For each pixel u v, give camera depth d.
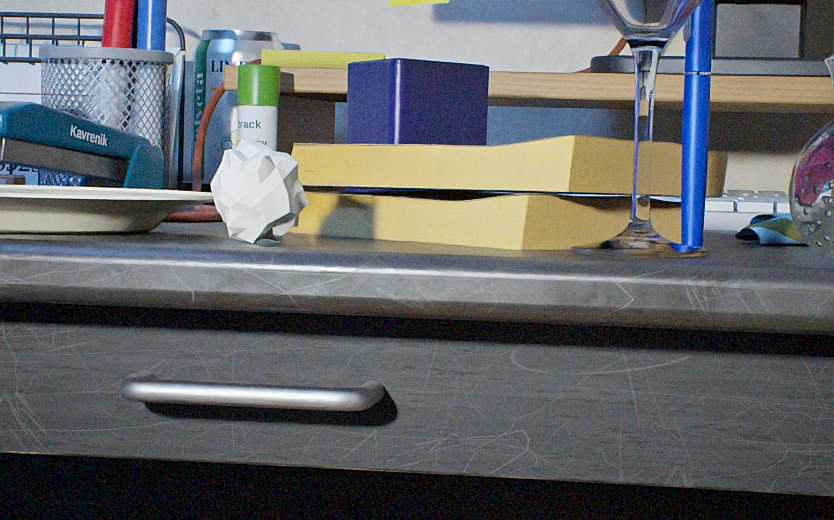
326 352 0.897
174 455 0.910
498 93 1.276
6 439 0.921
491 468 0.888
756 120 1.518
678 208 0.956
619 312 0.822
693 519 1.441
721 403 0.872
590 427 0.881
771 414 0.869
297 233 1.007
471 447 0.889
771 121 1.517
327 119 1.486
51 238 0.879
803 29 1.383
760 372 0.869
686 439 0.875
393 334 0.892
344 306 0.840
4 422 0.921
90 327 0.913
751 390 0.870
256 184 0.871
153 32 1.307
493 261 0.831
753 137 1.519
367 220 0.977
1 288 0.861
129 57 1.270
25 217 0.902
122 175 1.220
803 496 1.429
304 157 1.004
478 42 1.547
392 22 1.556
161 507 1.500
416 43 1.554
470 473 0.890
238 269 0.844
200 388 0.869
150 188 1.230
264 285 0.842
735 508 1.436
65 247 0.857
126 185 1.209
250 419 0.904
